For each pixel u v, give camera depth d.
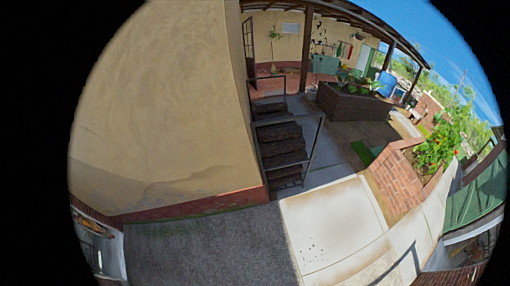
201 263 0.877
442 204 1.183
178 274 0.726
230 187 0.828
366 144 1.872
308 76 3.710
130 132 0.213
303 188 1.407
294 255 1.026
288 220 1.211
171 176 0.526
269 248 1.052
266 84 3.084
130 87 0.106
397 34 0.888
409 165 0.952
